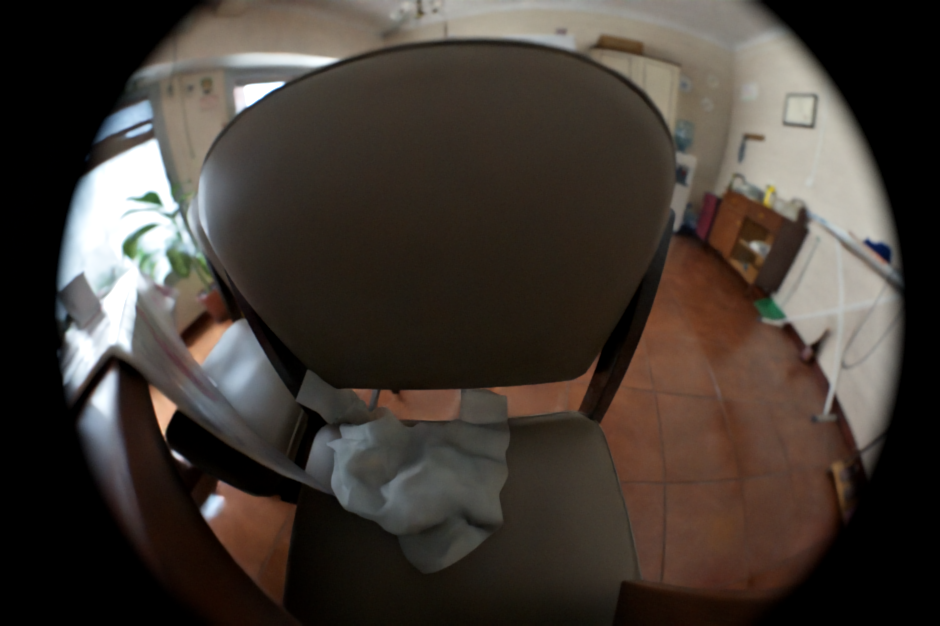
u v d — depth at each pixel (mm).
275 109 75
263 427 279
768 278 1072
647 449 631
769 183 1023
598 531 187
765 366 776
